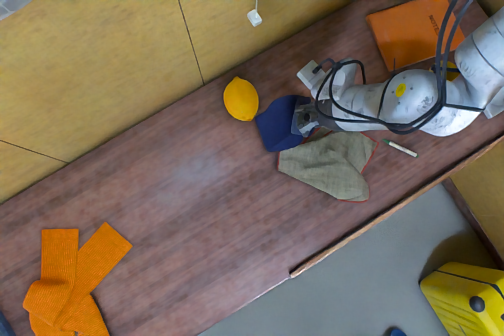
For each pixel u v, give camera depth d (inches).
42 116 25.45
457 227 64.35
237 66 37.03
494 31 15.82
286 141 35.49
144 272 33.87
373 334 61.63
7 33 17.29
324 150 35.43
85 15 19.17
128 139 35.55
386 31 37.06
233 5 26.36
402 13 37.37
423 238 63.99
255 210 34.83
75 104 26.50
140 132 35.66
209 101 36.20
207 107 36.11
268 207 34.89
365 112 22.51
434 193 65.11
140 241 34.25
